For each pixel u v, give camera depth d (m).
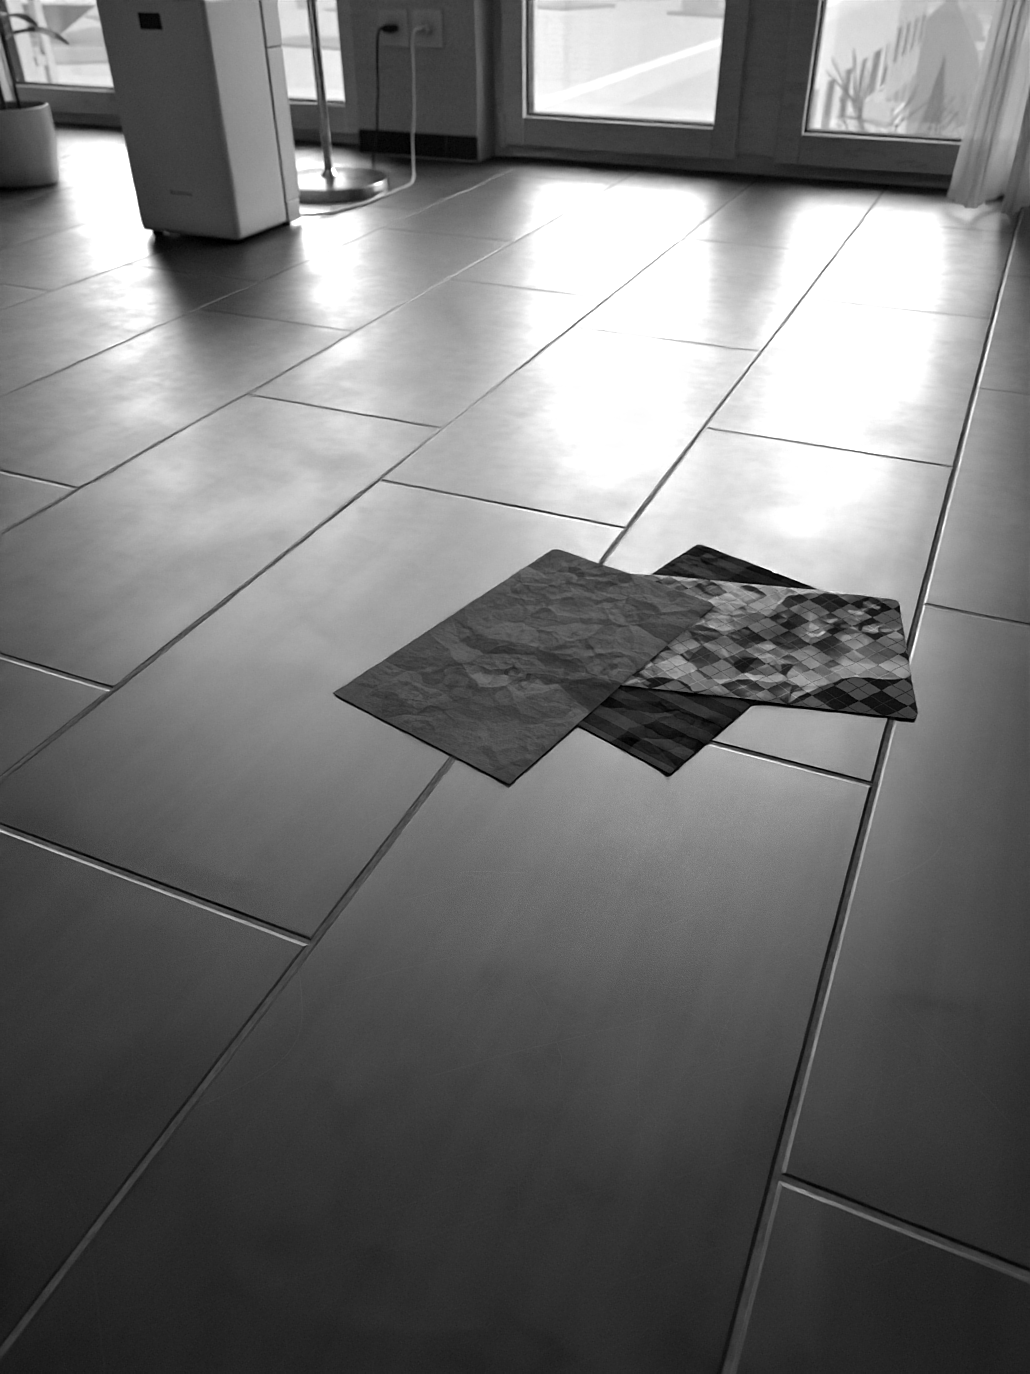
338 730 0.847
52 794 0.787
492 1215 0.530
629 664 0.912
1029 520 1.132
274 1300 0.498
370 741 0.836
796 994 0.637
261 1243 0.520
